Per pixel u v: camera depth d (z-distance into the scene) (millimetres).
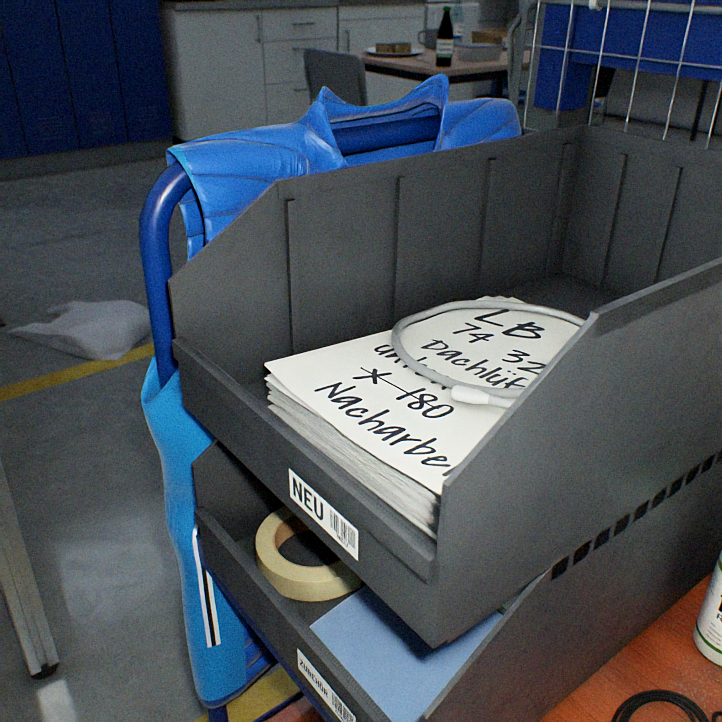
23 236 3319
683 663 613
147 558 1557
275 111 4929
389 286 699
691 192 714
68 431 1967
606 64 881
